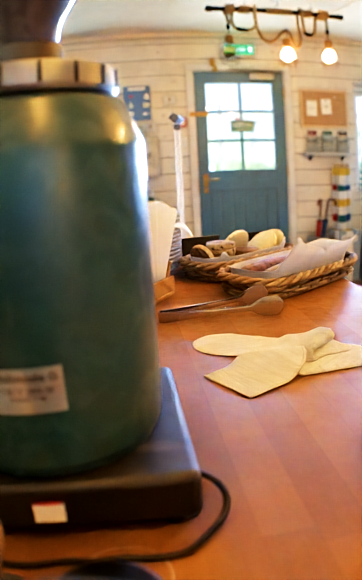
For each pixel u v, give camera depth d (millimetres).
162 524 348
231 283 933
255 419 495
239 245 1179
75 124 284
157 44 4034
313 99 4322
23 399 307
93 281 308
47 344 301
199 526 343
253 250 1122
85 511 327
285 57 3114
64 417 317
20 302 291
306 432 462
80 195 292
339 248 1001
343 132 4400
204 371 619
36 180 276
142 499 329
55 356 305
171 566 303
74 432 322
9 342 296
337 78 4308
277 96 4288
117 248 319
